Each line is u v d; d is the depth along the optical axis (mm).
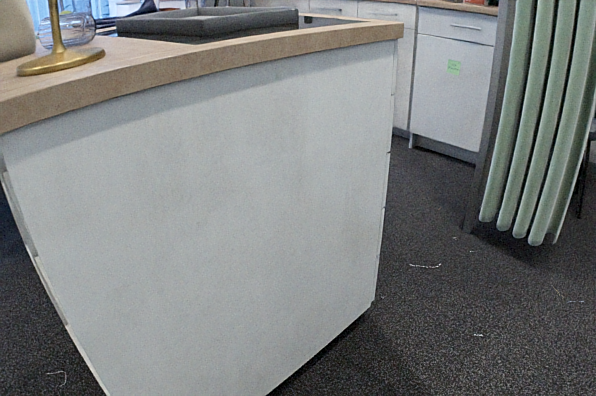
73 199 439
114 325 536
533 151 1421
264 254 746
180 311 630
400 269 1466
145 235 537
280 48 599
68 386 955
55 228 430
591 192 1965
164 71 470
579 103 1131
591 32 1019
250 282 742
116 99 444
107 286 510
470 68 2001
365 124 859
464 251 1552
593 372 973
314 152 760
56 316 1195
